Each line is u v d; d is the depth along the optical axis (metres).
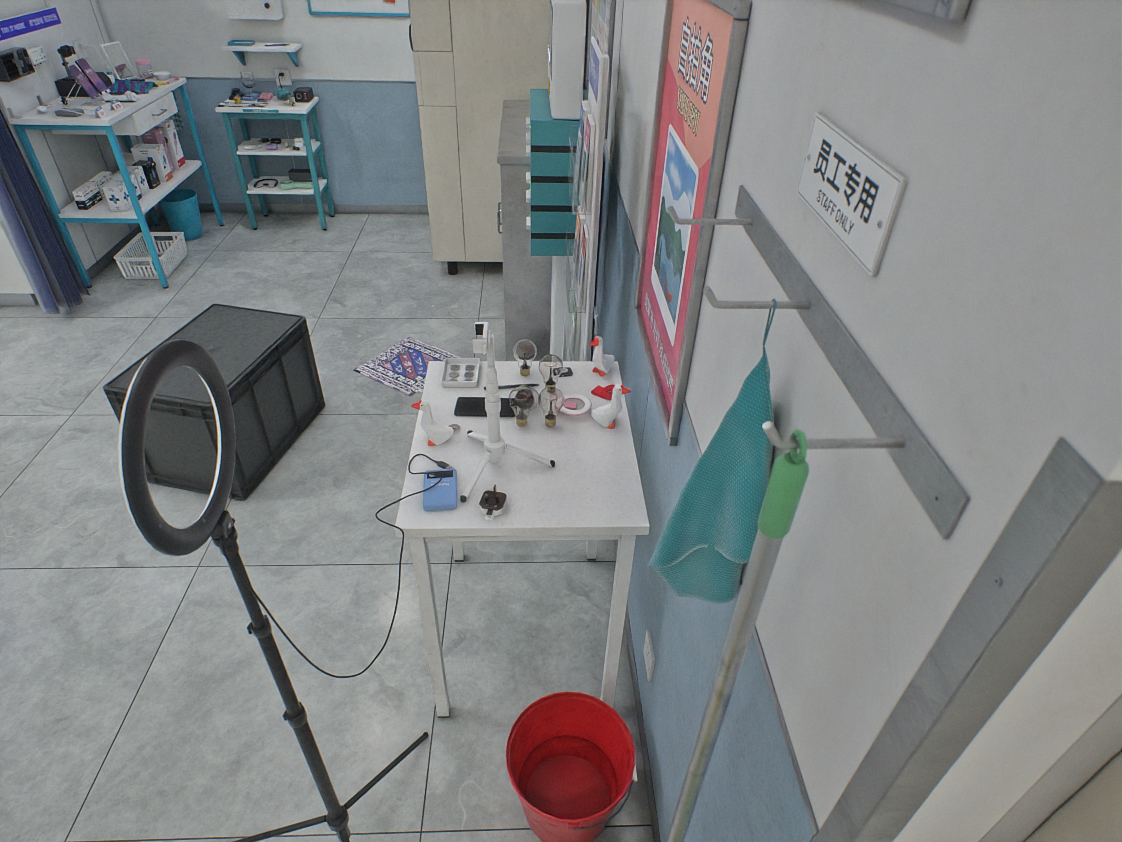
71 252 3.506
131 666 1.895
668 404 1.379
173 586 2.113
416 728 1.776
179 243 3.868
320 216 4.250
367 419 2.797
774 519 0.552
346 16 3.849
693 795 0.854
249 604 1.002
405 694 1.850
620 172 2.127
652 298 1.552
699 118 1.123
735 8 0.885
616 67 2.214
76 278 3.406
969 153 0.447
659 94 1.422
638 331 1.783
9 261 3.316
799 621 0.731
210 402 2.158
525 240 2.718
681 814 0.893
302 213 4.522
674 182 1.315
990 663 0.437
